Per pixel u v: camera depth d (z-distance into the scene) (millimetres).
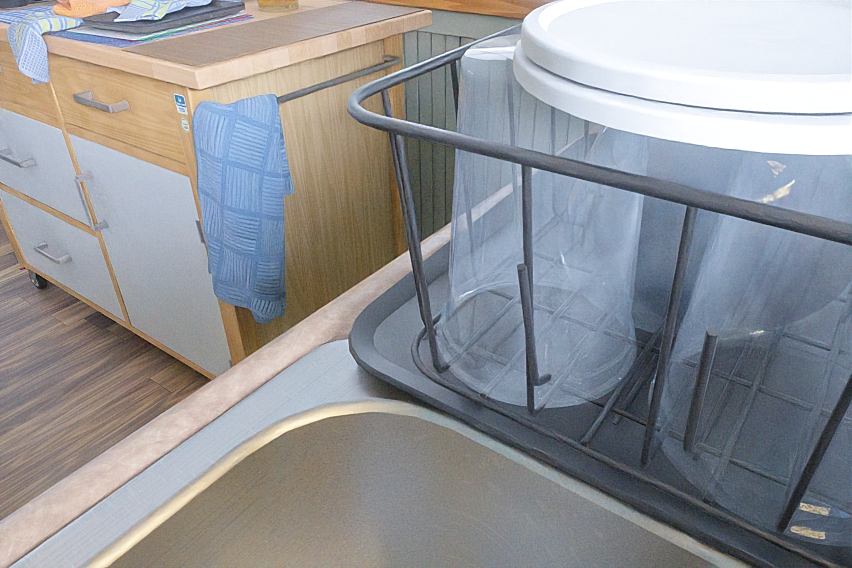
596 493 292
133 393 1693
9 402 1668
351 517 373
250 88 1209
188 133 1139
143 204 1371
